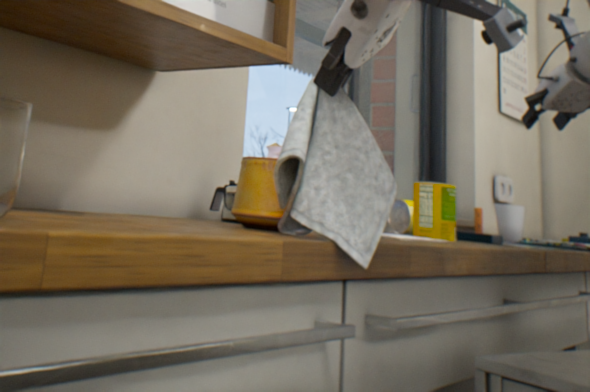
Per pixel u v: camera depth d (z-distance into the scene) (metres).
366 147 0.841
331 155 0.833
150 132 1.167
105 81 1.103
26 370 0.449
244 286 0.688
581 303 1.571
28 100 0.991
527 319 1.294
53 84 1.027
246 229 0.916
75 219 0.737
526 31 2.752
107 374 0.497
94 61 1.090
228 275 0.646
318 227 0.797
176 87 1.225
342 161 0.829
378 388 0.863
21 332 0.496
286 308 0.736
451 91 2.354
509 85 2.535
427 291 0.992
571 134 2.732
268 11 1.033
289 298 0.742
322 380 0.773
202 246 0.623
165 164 1.186
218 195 1.236
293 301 0.747
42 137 1.003
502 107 2.456
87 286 0.524
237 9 0.977
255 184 0.945
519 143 2.597
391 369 0.892
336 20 0.781
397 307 0.921
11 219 0.618
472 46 2.347
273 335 0.649
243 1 0.989
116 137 1.109
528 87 2.701
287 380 0.725
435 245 1.014
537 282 1.357
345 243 0.791
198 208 1.238
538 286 1.359
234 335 0.669
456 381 1.035
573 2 2.848
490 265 1.139
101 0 0.778
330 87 0.857
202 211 1.245
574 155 2.707
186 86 1.245
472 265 1.083
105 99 1.099
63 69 1.043
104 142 1.089
